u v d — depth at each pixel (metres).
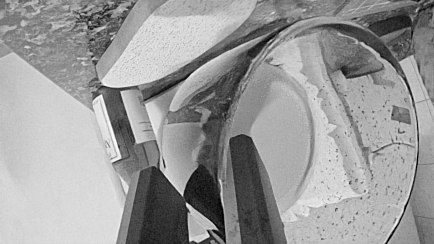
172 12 0.169
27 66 1.490
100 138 0.611
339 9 0.306
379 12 0.364
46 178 1.431
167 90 0.377
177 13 0.172
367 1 0.299
